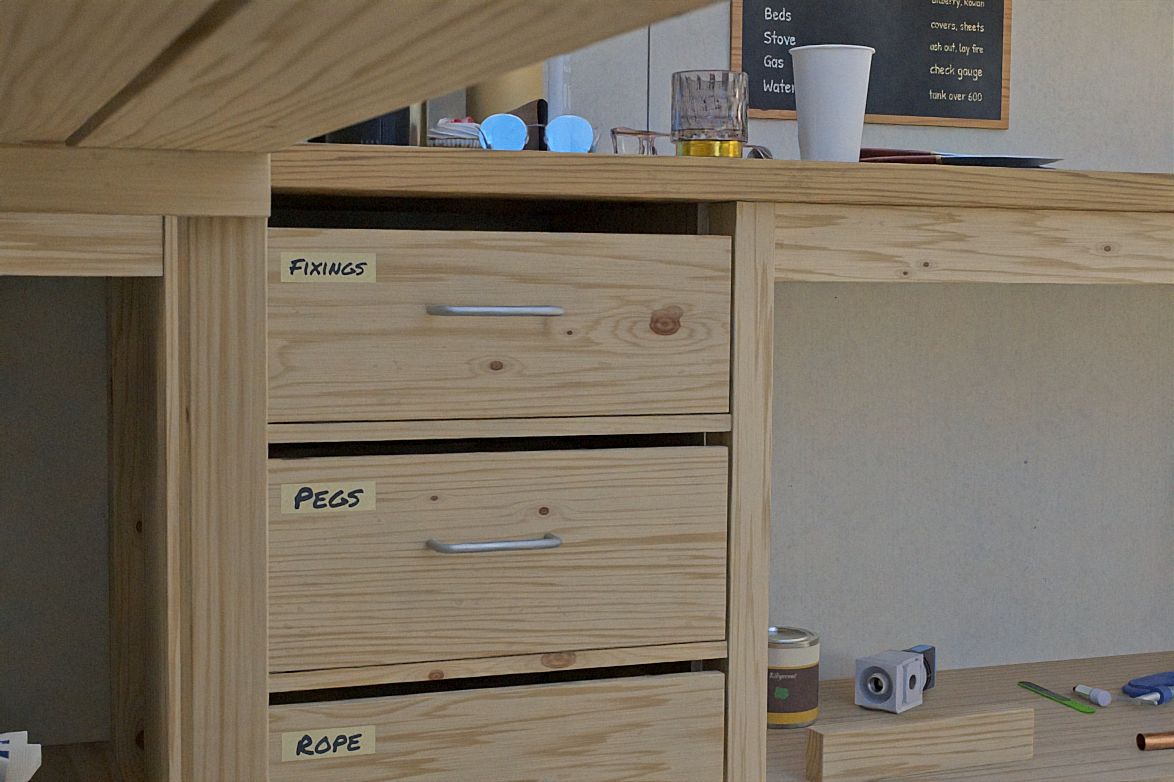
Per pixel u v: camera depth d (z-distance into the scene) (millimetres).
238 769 896
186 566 890
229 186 854
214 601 885
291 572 1639
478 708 1715
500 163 1652
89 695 2146
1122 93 2628
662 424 1768
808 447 2479
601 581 1752
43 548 2114
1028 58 2564
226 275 876
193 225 869
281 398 1624
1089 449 2651
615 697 1766
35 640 2119
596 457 1741
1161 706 2376
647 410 1757
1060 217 1922
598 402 1738
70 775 2004
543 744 1742
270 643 1636
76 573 2130
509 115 1852
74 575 2130
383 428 1665
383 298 1652
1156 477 2699
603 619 1756
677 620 1785
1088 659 2662
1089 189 1891
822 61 1799
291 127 704
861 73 1809
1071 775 2044
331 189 1610
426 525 1683
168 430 1588
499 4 371
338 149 1596
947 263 1875
